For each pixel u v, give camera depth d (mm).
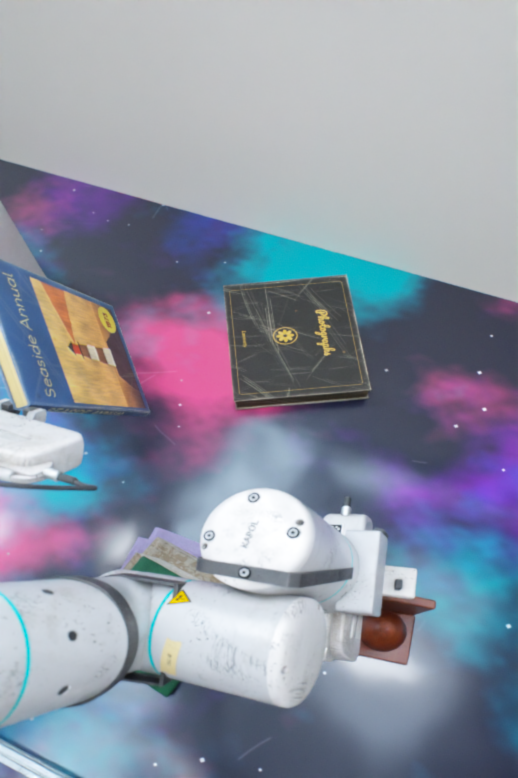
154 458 932
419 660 779
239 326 996
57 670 335
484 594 812
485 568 828
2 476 429
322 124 853
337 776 725
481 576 823
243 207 1093
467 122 760
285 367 954
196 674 434
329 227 1048
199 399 976
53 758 750
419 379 971
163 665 447
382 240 1024
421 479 893
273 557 418
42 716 773
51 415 977
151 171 1105
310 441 931
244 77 834
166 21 802
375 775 723
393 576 579
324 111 832
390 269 1078
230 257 1112
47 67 969
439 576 826
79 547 873
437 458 907
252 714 761
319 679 775
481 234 922
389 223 980
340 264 1090
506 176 810
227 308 1014
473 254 968
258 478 907
